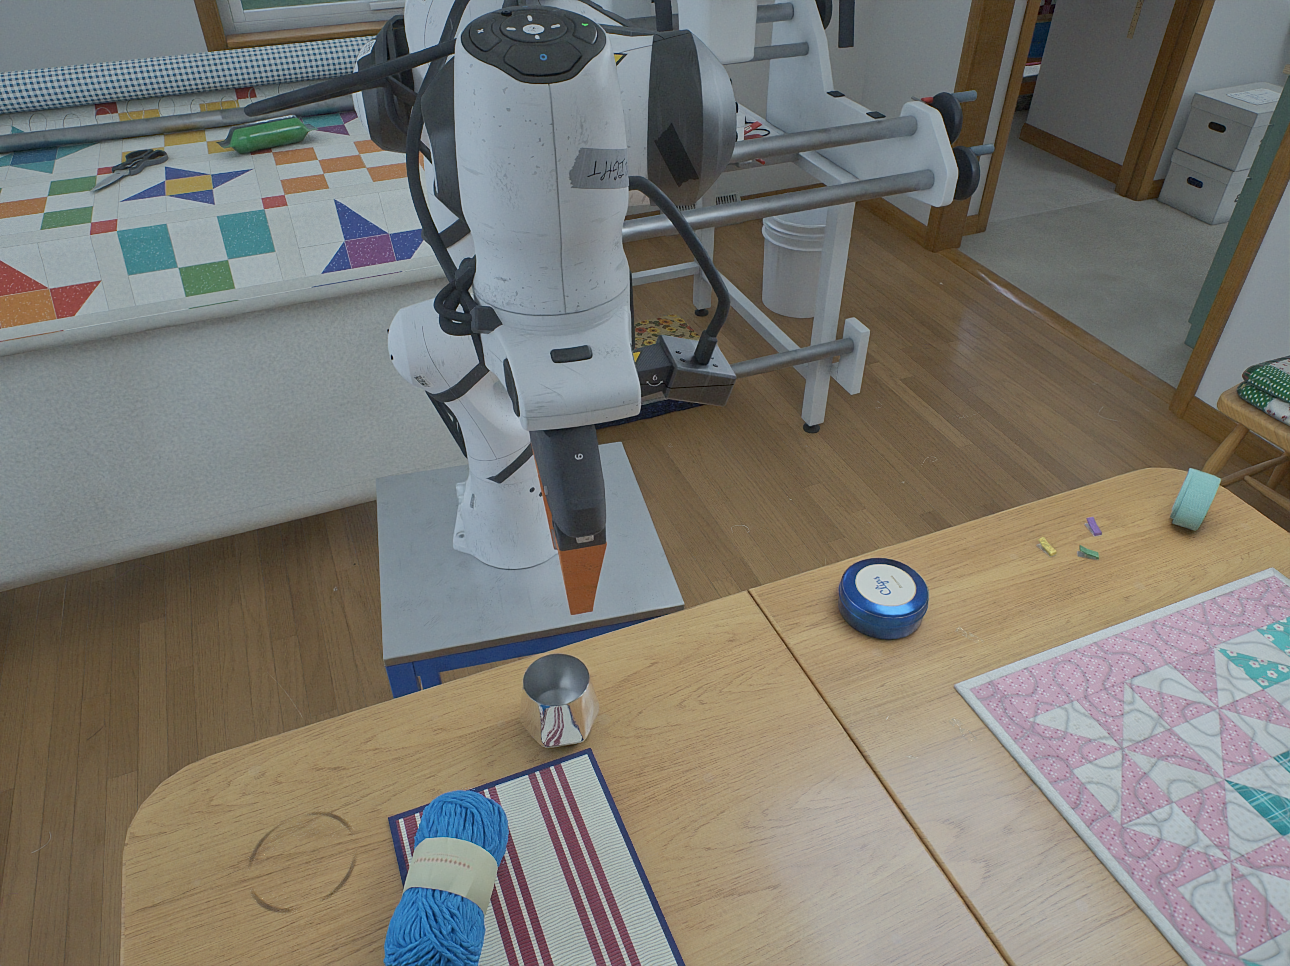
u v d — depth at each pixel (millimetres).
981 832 961
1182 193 4058
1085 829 958
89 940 1632
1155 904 897
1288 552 1287
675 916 894
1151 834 954
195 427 1842
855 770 1019
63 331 1540
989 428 2822
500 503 1258
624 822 971
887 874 926
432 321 1097
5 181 1754
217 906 903
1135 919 890
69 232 1573
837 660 1139
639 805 986
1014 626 1182
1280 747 1035
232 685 2068
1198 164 3952
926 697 1095
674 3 3438
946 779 1010
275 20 3036
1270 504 2541
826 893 911
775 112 2613
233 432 1868
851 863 935
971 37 3285
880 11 3724
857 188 1997
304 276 1656
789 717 1074
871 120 2217
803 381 3029
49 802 1843
